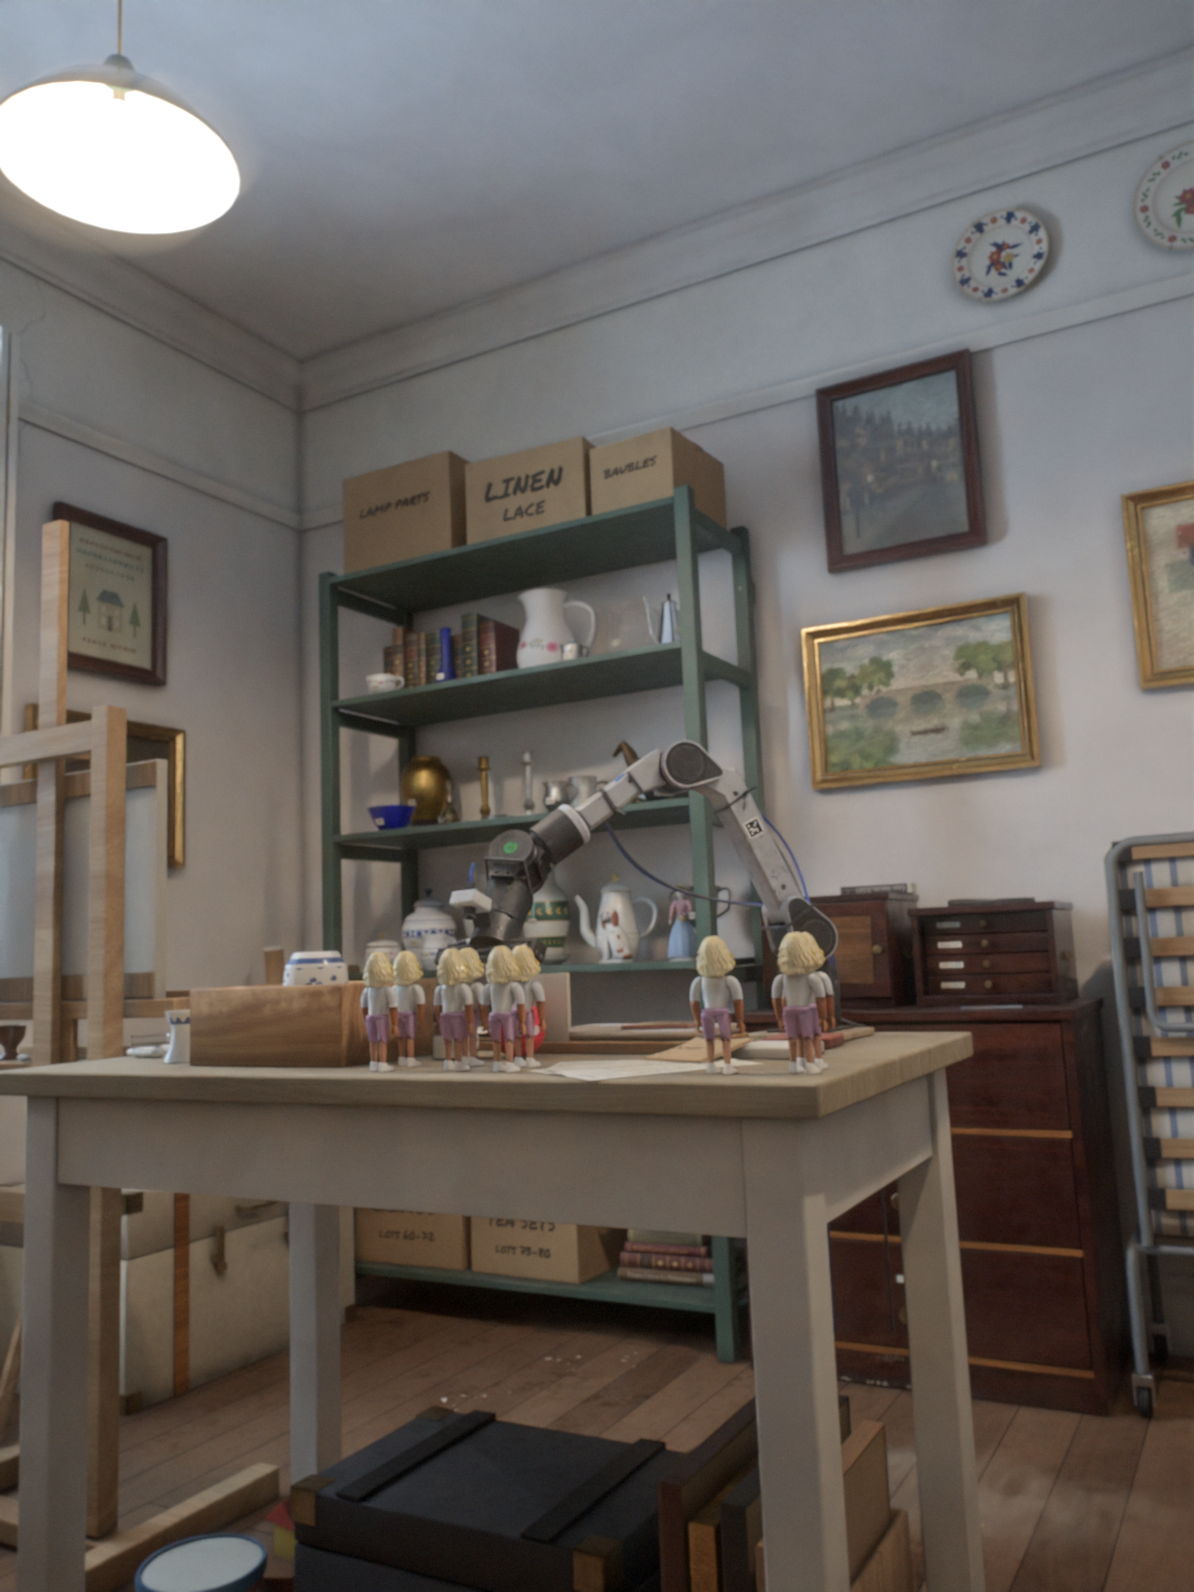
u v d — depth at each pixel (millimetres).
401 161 3087
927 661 3044
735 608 3255
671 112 2948
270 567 4001
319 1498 1556
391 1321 3120
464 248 3476
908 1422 2325
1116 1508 1943
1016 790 2927
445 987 1394
